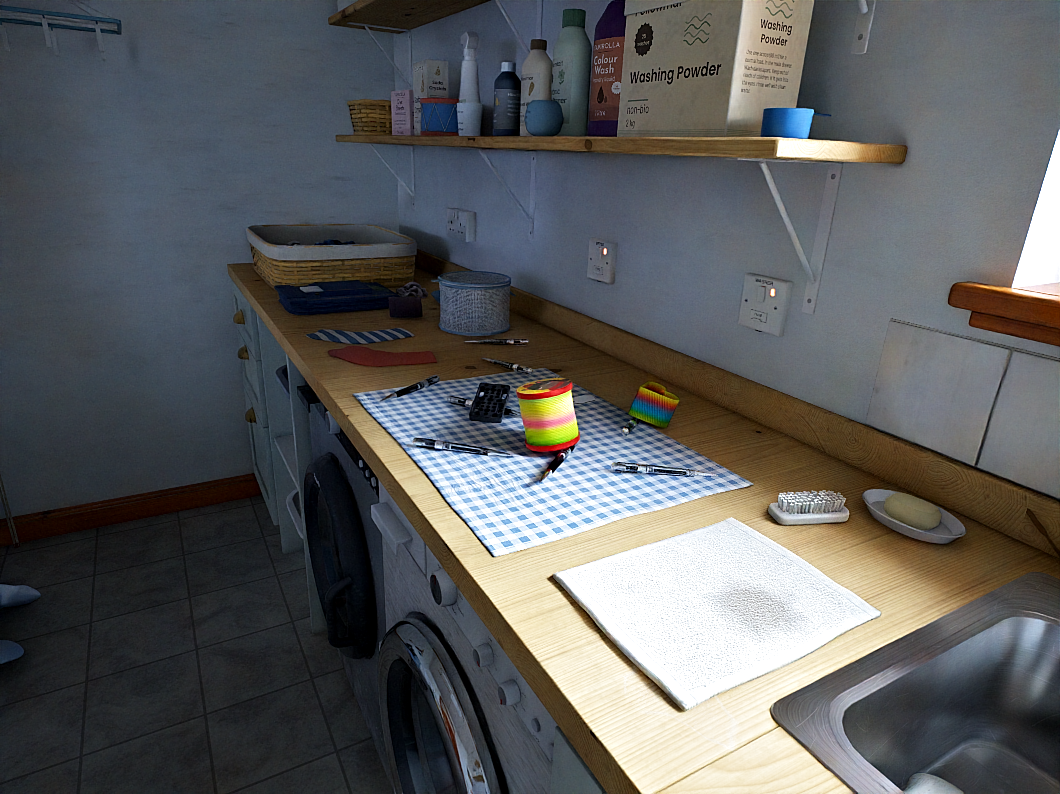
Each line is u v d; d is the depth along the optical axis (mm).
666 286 1272
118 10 1933
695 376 1207
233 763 1484
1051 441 744
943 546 761
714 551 724
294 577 2120
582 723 509
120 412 2276
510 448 961
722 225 1128
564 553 716
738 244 1104
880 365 907
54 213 2012
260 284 1983
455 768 807
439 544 744
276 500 2183
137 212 2114
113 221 2091
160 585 2058
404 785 1101
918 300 858
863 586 683
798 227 999
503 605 631
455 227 2005
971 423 815
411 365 1309
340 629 1488
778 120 797
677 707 523
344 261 1917
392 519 1019
